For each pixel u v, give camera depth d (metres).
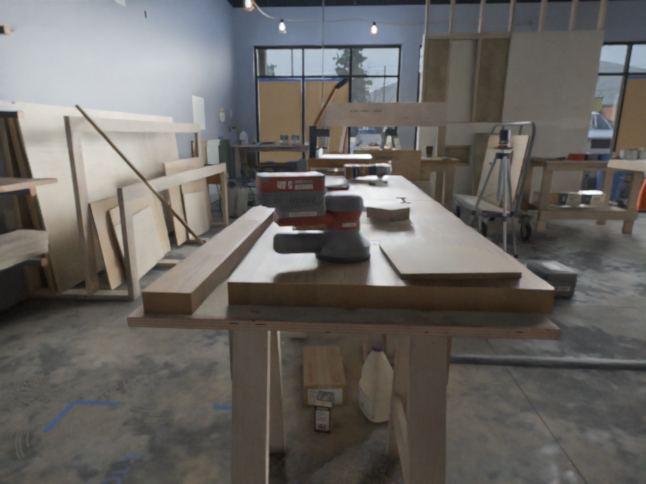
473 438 1.578
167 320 0.718
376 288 0.748
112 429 1.622
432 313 0.738
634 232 4.901
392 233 1.134
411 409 1.060
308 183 0.825
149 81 4.656
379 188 2.074
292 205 0.827
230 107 7.964
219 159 7.258
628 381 1.949
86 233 2.794
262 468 1.075
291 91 8.513
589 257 3.902
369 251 0.901
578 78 6.061
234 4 8.043
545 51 6.006
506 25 7.846
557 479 1.395
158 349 2.219
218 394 1.837
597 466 1.451
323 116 4.945
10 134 2.683
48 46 3.075
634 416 1.708
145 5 4.541
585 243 4.402
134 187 2.840
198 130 4.899
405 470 1.112
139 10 4.411
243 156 8.537
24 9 2.845
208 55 6.641
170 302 0.726
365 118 4.922
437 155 4.980
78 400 1.795
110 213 2.999
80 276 3.101
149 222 3.532
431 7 7.851
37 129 2.783
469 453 1.504
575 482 1.384
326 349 2.026
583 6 7.702
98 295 2.869
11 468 1.436
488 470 1.429
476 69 6.135
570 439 1.577
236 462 1.078
